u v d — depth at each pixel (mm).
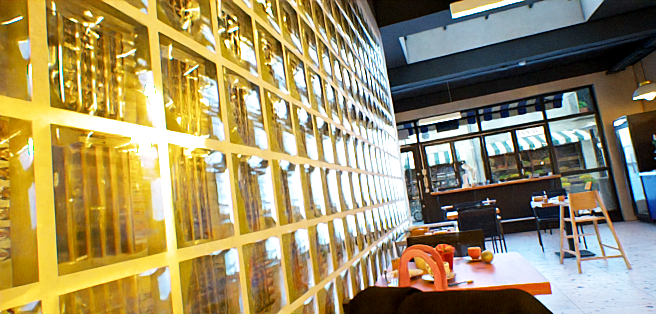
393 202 3013
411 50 6336
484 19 6021
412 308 997
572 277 4015
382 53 4101
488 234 4868
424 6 3982
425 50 6266
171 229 615
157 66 650
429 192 8449
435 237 2425
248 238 839
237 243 793
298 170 1194
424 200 8476
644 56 6935
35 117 435
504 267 1676
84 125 495
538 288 1359
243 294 781
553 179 7729
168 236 606
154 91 633
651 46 5970
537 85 7863
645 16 5419
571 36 5686
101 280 480
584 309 3057
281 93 1169
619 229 6477
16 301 384
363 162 2167
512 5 4018
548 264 4744
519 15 5869
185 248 639
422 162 8533
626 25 5482
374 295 1057
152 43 648
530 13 5823
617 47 7105
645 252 4624
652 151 6528
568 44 5690
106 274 488
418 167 8571
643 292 3247
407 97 8613
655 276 3635
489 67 6098
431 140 8523
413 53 6322
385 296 1038
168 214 615
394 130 3927
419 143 8597
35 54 448
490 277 1537
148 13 651
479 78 7885
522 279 1435
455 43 6129
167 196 620
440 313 962
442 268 1386
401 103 8690
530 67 7607
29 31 446
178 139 671
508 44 5946
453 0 3896
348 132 1939
